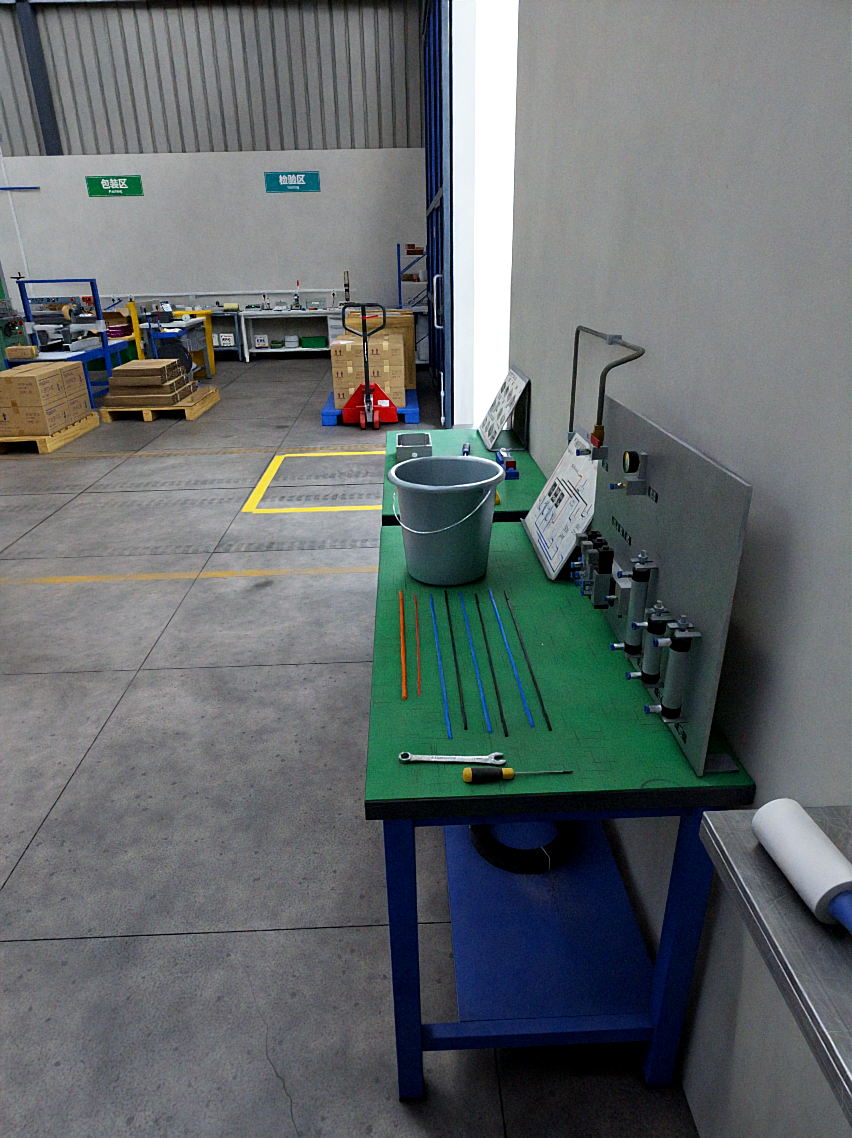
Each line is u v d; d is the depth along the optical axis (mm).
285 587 3658
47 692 2802
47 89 10974
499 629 1539
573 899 1631
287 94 11201
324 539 4277
